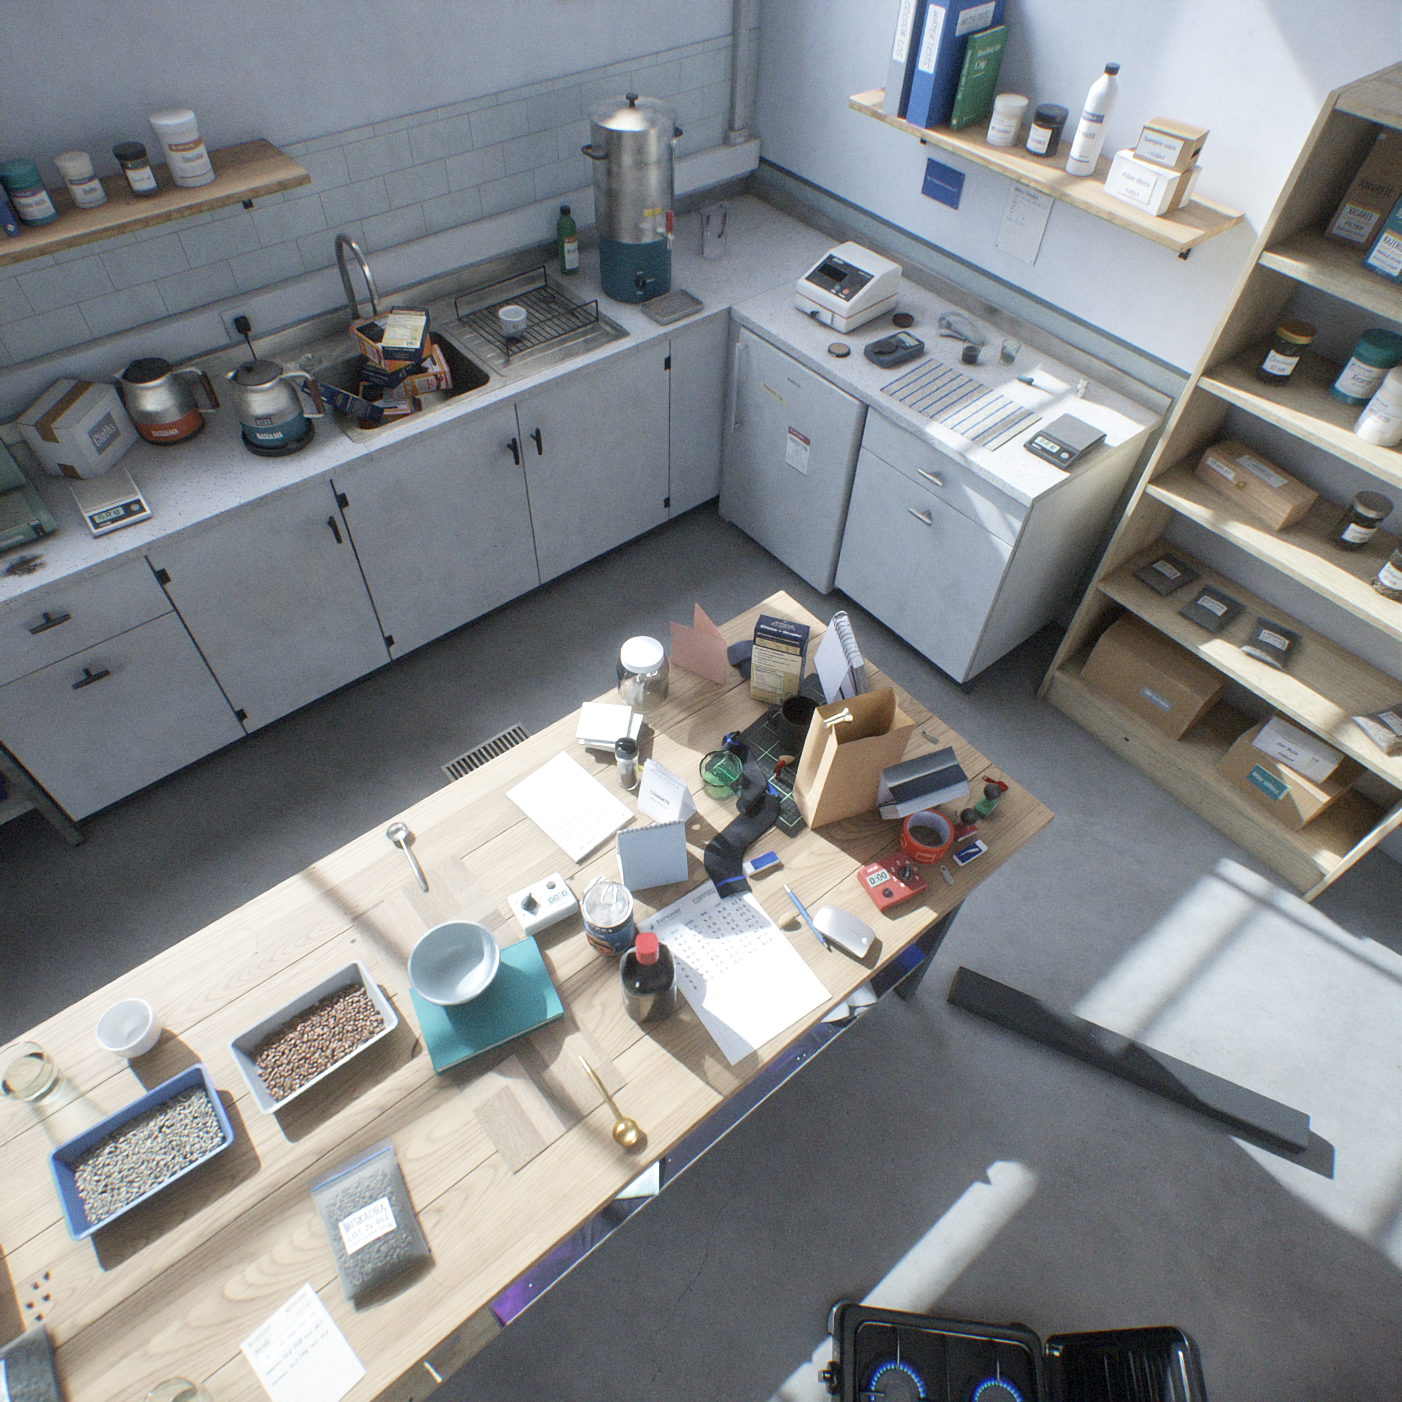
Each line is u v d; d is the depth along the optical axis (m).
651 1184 1.997
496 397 2.734
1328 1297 2.155
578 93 2.947
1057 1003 2.572
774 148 3.427
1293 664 2.616
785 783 1.887
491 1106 1.489
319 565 2.716
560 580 3.543
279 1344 1.289
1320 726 2.481
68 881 2.726
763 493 3.458
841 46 3.004
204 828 2.847
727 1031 1.573
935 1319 2.030
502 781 1.876
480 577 3.166
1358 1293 2.162
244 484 2.461
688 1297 2.123
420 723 3.115
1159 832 2.922
